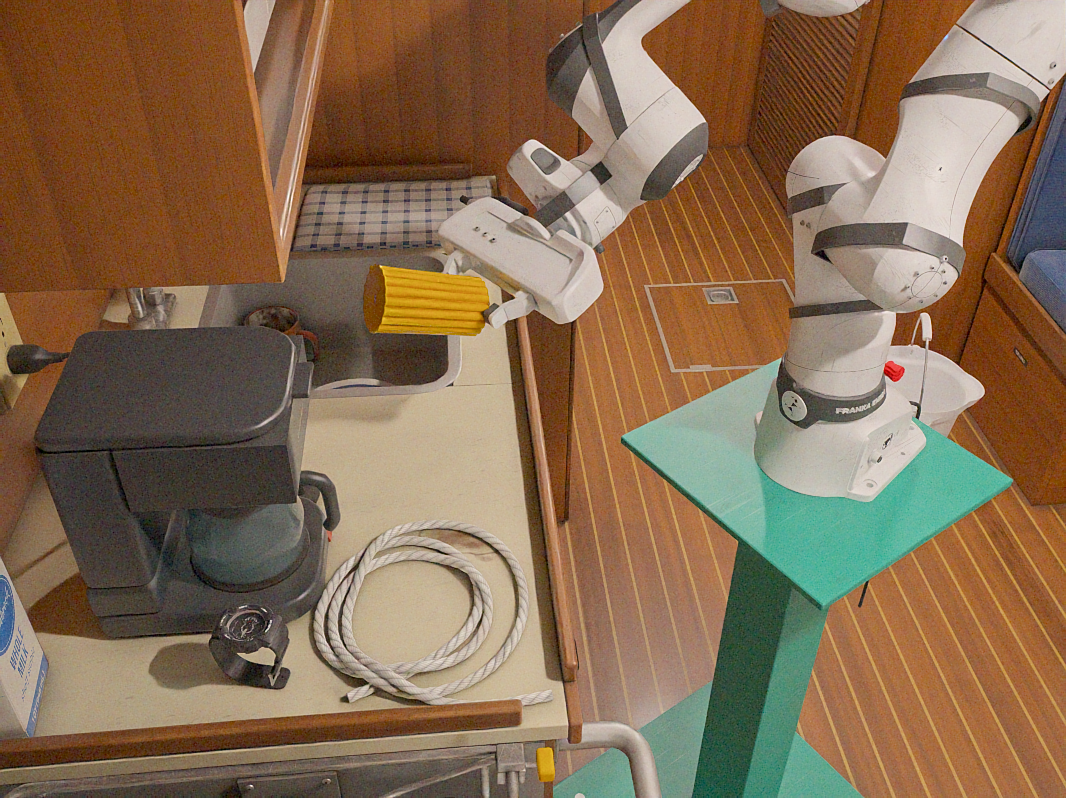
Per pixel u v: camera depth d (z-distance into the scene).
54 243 0.618
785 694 1.535
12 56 0.550
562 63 1.021
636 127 1.017
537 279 1.043
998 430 2.619
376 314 1.019
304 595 1.047
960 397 2.450
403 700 0.989
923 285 0.996
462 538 1.153
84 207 0.606
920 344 2.777
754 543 1.186
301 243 1.639
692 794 1.797
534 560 1.129
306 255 1.620
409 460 1.253
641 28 1.017
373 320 1.026
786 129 3.579
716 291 3.226
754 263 3.344
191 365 0.962
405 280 1.012
